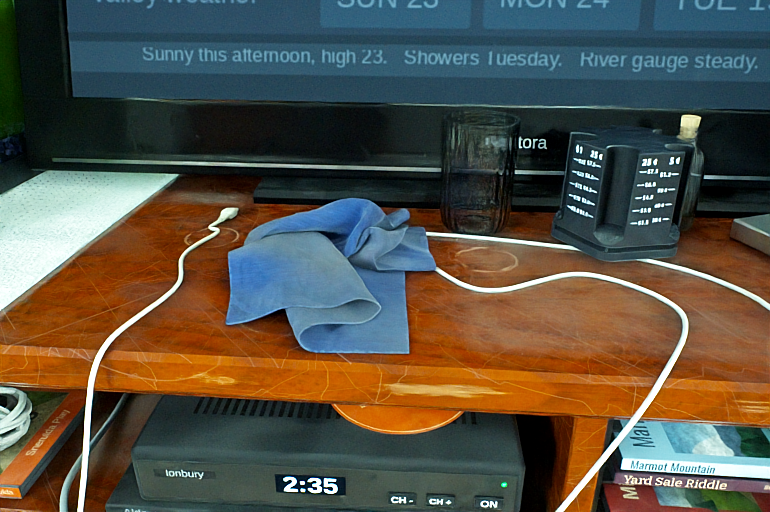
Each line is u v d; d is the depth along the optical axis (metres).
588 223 0.503
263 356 0.382
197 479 0.443
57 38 0.631
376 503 0.443
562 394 0.368
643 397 0.365
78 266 0.497
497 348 0.391
